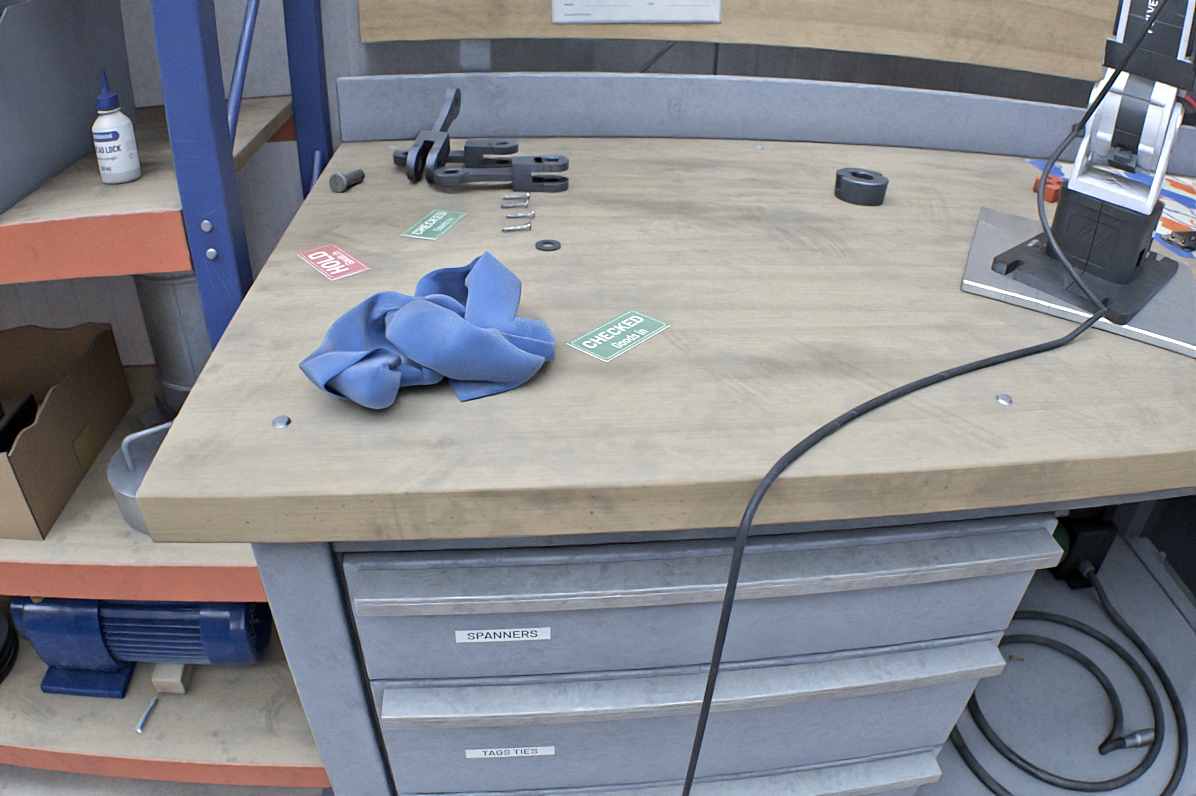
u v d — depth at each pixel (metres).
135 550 0.841
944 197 0.852
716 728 0.617
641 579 0.489
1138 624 1.230
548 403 0.479
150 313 0.940
